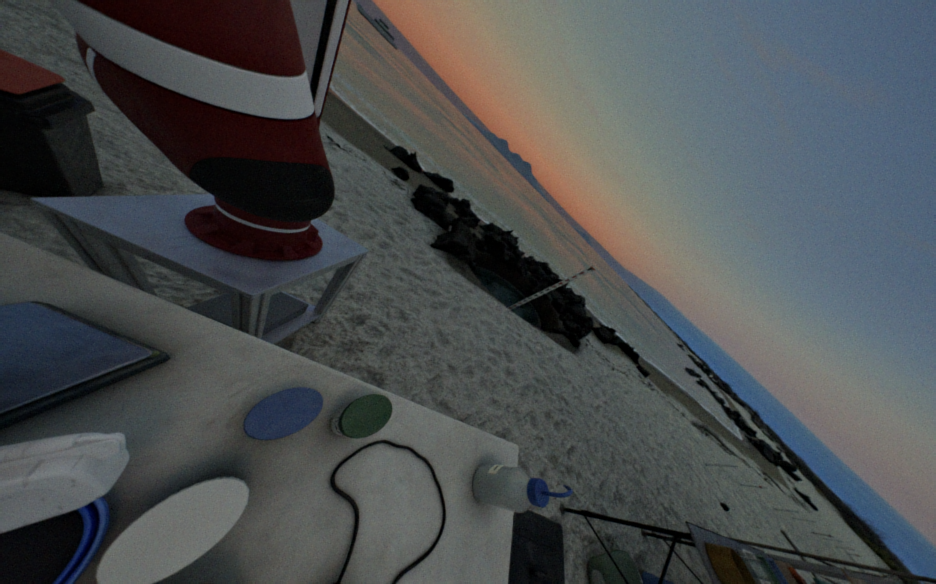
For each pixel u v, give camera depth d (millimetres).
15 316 211
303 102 159
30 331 211
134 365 243
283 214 236
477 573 344
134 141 1004
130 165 932
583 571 1099
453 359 1439
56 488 126
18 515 124
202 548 177
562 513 1229
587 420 2061
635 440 2470
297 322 855
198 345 304
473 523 384
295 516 266
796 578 1433
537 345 2376
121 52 110
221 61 118
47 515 133
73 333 226
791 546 3907
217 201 359
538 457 1382
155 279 761
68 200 310
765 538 3256
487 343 1799
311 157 195
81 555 179
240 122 145
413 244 2026
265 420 244
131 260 414
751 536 2932
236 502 200
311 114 172
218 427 271
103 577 149
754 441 14934
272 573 233
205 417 269
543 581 683
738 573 769
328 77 214
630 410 2967
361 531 293
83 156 704
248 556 231
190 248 368
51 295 253
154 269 775
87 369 218
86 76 1048
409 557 307
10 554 167
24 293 242
